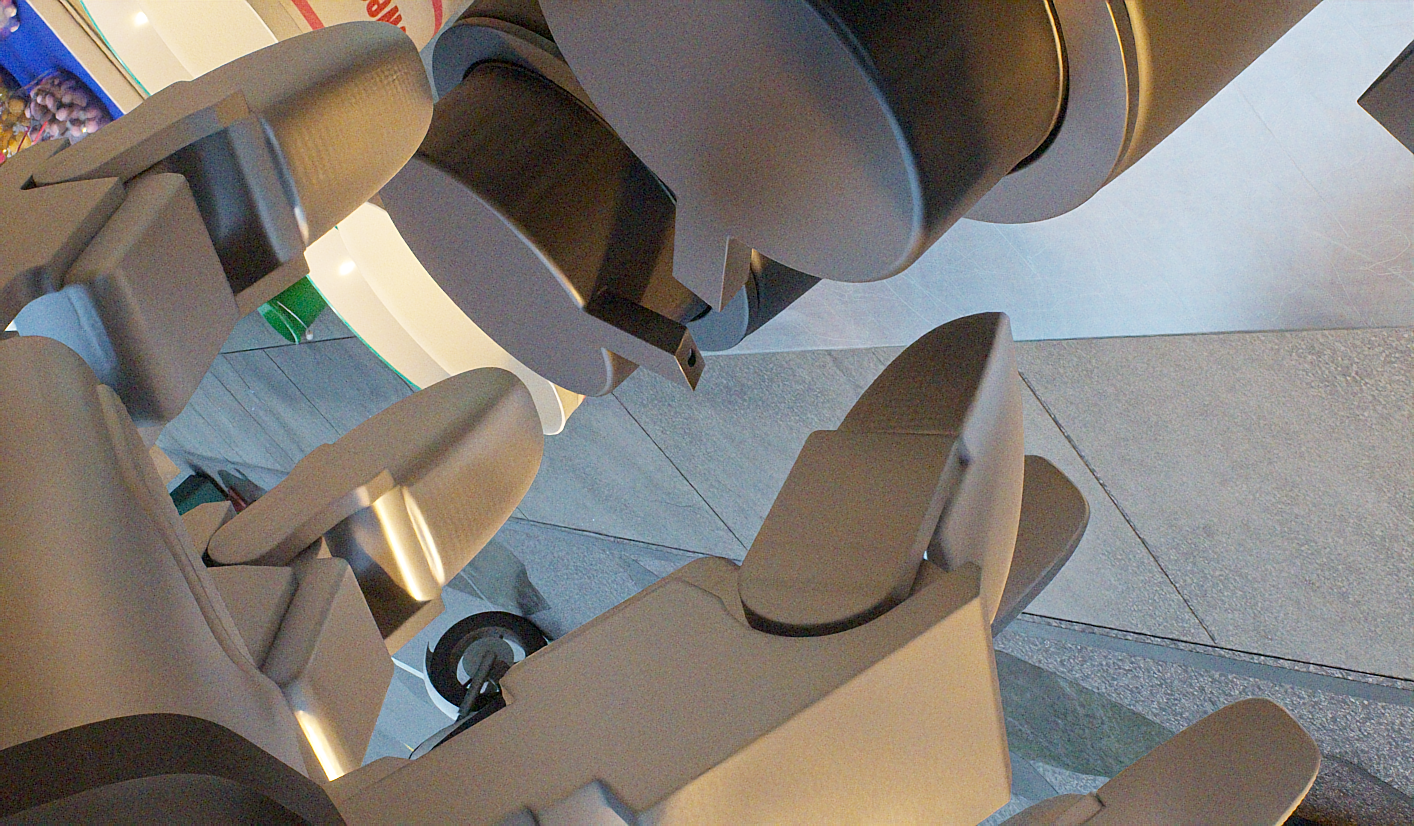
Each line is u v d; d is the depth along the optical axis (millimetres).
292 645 200
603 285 295
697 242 239
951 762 143
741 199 220
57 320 167
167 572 128
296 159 199
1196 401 2079
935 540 150
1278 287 382
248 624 201
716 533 3930
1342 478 1964
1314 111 331
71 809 108
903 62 178
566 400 587
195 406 9036
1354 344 1765
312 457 230
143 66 746
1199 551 2355
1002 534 165
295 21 516
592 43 216
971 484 155
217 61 609
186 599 128
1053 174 212
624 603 150
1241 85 341
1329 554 2108
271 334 5983
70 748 105
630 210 296
